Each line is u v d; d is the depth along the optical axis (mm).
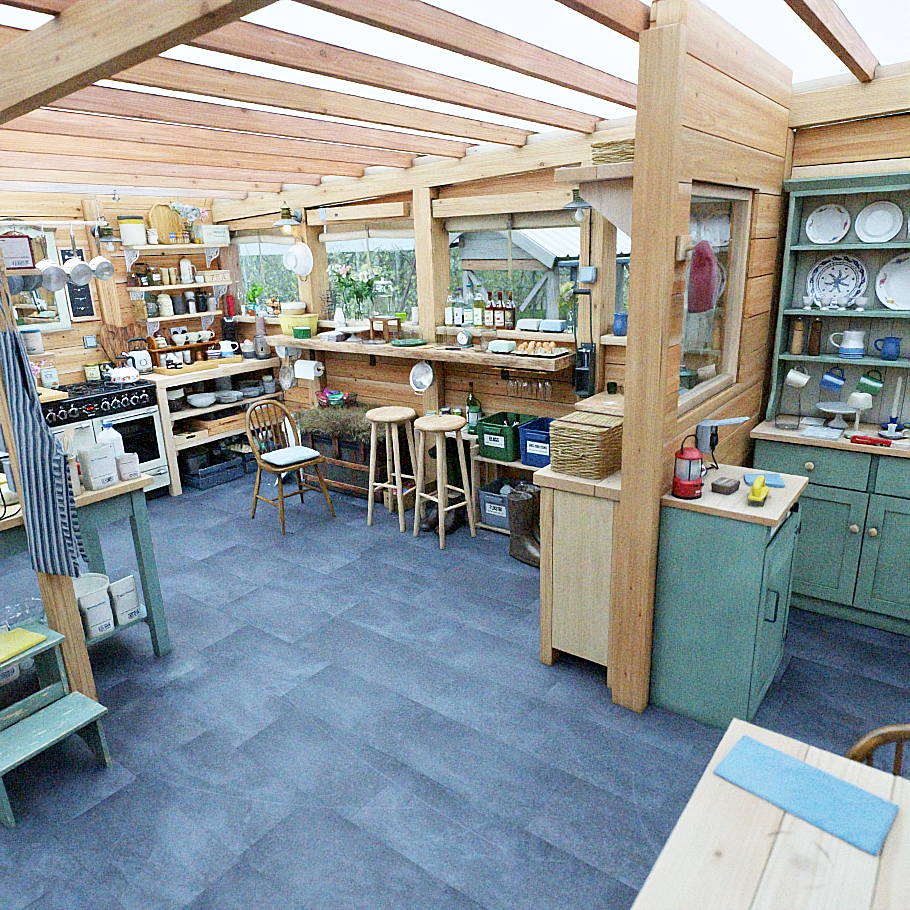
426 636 3354
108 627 3094
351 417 5100
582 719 2737
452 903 1992
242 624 3518
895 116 3075
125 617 3152
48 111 2850
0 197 4704
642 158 2204
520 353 4154
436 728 2714
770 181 3103
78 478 2839
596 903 1977
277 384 6161
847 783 1386
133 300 5476
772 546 2392
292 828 2269
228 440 6325
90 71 1660
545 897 2001
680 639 2656
